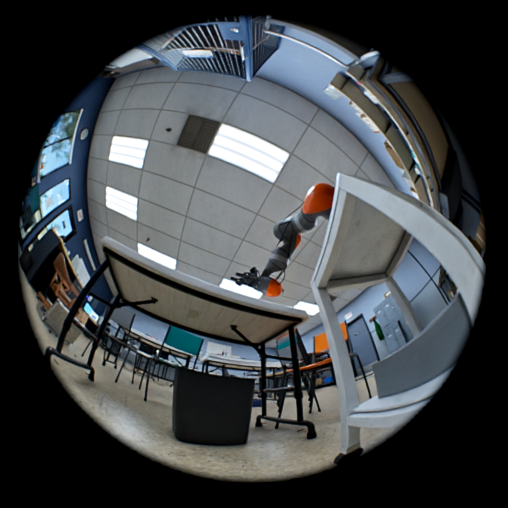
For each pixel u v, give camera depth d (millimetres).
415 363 63
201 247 3004
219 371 4932
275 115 1556
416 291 2073
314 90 985
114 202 2262
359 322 3697
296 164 2027
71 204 1451
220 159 1996
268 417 432
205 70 548
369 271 435
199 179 2183
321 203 606
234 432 230
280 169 2088
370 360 2507
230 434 216
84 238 2338
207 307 676
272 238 2859
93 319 2677
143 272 511
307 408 762
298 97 1313
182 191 2291
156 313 793
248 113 1547
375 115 638
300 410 345
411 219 100
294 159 1980
